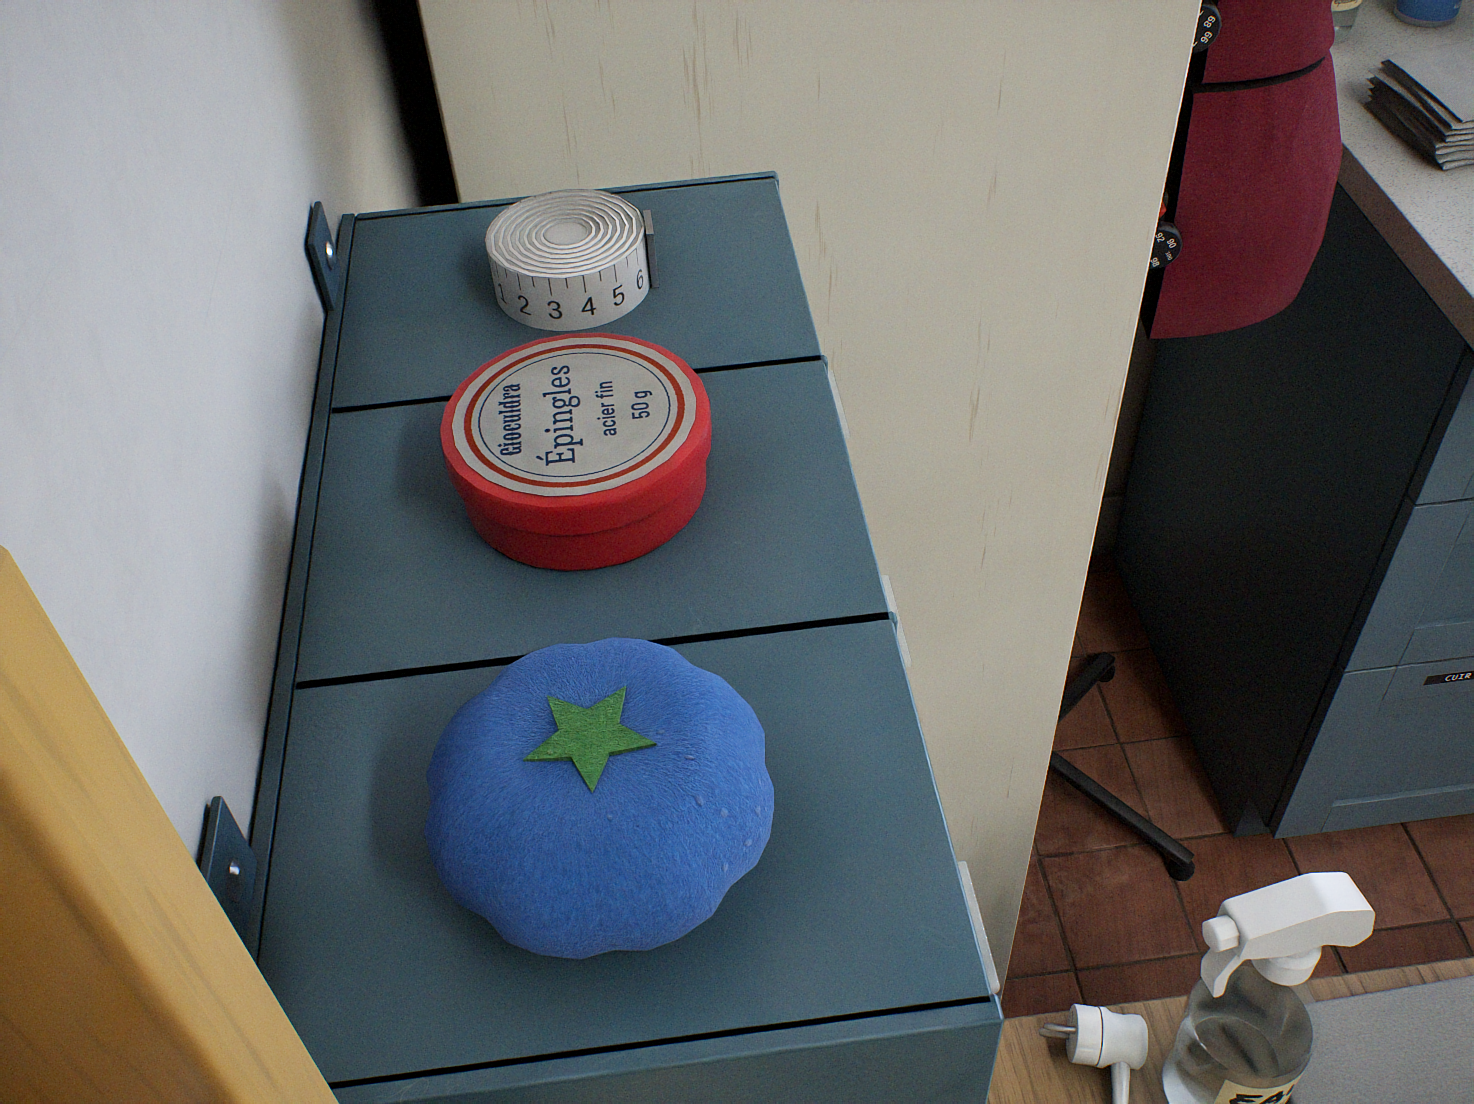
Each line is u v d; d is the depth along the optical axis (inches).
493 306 15.25
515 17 20.27
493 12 20.18
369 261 15.98
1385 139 54.16
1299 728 63.96
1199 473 72.21
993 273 24.49
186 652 9.77
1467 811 68.76
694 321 14.89
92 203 8.99
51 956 3.28
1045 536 29.49
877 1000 9.45
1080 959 68.98
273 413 12.77
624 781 9.19
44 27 8.55
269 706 11.59
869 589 12.08
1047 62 21.75
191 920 3.68
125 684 8.62
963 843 37.82
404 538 12.78
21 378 7.67
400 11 23.89
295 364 13.79
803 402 13.87
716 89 21.43
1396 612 56.66
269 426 12.58
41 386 7.91
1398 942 68.80
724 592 12.13
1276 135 44.79
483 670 11.64
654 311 15.05
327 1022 9.52
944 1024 9.31
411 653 11.80
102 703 8.25
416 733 11.21
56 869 3.07
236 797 10.48
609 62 20.92
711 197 16.59
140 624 8.98
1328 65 45.05
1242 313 49.28
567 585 12.27
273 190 13.72
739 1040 9.29
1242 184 45.53
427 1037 9.41
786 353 14.43
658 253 15.82
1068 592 30.87
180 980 3.57
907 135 22.37
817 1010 9.41
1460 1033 34.42
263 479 12.19
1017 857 38.67
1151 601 81.60
